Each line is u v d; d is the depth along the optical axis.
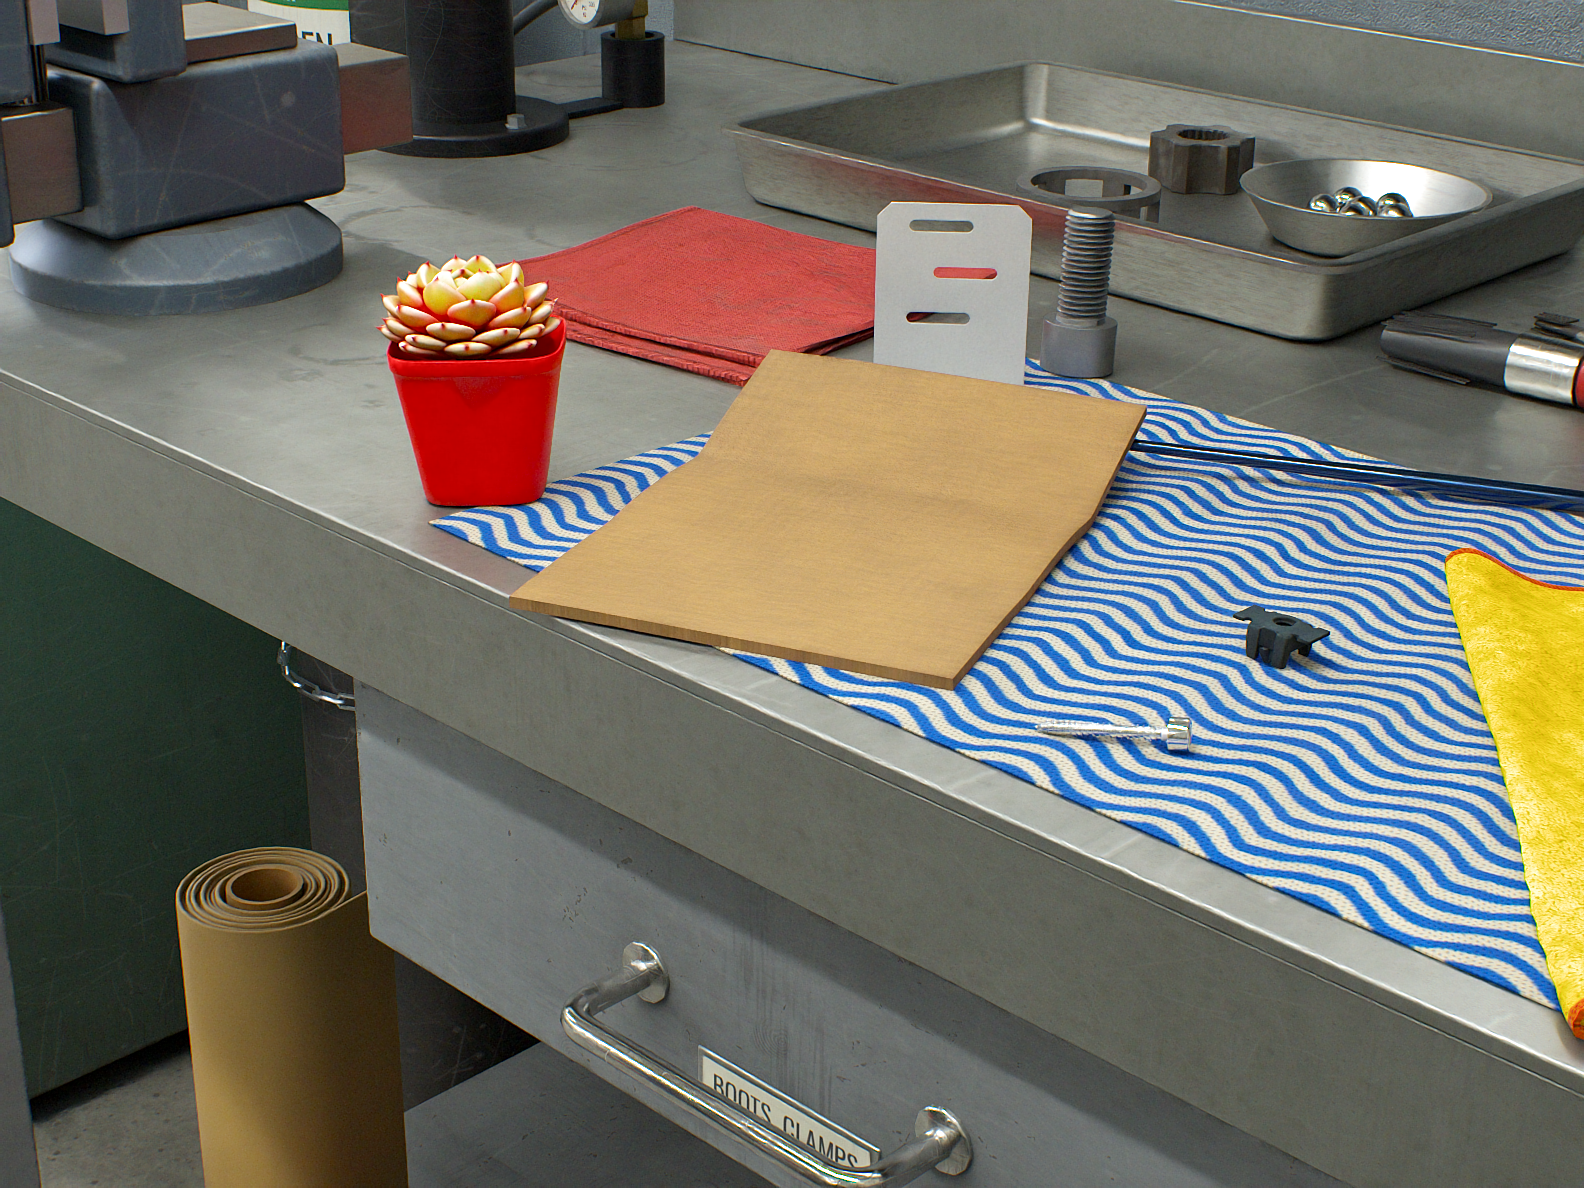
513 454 0.837
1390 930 0.595
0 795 1.888
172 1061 2.103
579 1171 1.643
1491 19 1.247
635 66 1.442
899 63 1.517
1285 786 0.664
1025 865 0.649
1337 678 0.728
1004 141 1.366
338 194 1.253
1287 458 0.872
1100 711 0.705
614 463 0.889
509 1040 1.960
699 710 0.728
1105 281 0.981
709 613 0.755
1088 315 0.983
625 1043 0.756
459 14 1.328
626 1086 0.831
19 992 1.954
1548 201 1.116
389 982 1.431
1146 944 0.626
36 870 1.932
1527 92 1.227
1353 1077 0.589
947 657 0.727
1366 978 0.577
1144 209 1.229
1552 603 0.770
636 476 0.877
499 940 0.862
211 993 1.375
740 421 0.897
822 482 0.860
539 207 1.233
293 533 0.862
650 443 0.912
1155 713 0.704
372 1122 1.449
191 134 1.060
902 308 0.959
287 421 0.930
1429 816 0.649
